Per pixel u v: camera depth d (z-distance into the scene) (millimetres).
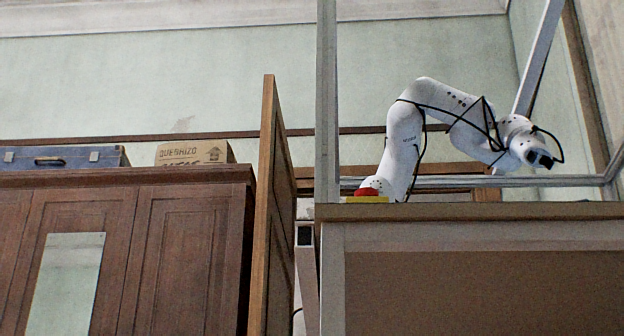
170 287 3020
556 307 1342
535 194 3769
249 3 4516
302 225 1116
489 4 4417
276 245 3043
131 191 3278
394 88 4199
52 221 3230
